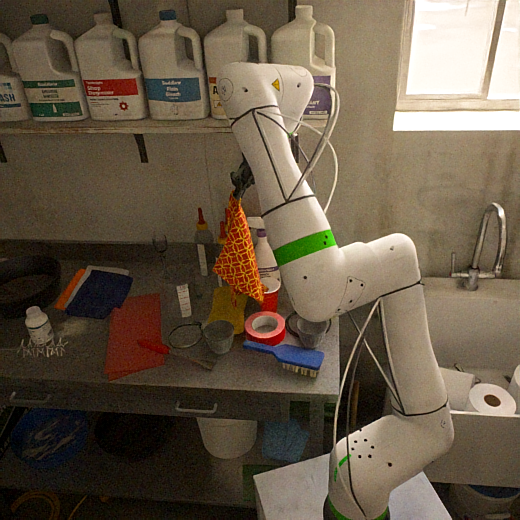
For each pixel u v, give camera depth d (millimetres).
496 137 1487
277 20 1372
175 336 1507
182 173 1664
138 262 1853
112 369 1399
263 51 1300
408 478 1052
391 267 990
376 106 1474
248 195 1684
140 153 1635
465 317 1701
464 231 1674
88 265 1851
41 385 1402
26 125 1410
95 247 1838
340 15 1349
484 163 1536
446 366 1818
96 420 2023
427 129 1501
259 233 1557
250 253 1361
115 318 1584
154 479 1795
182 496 1736
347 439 983
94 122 1407
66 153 1667
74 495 2056
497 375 1780
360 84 1444
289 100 1041
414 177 1585
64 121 1426
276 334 1440
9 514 1904
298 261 930
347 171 1598
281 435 1887
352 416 2044
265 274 1628
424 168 1565
